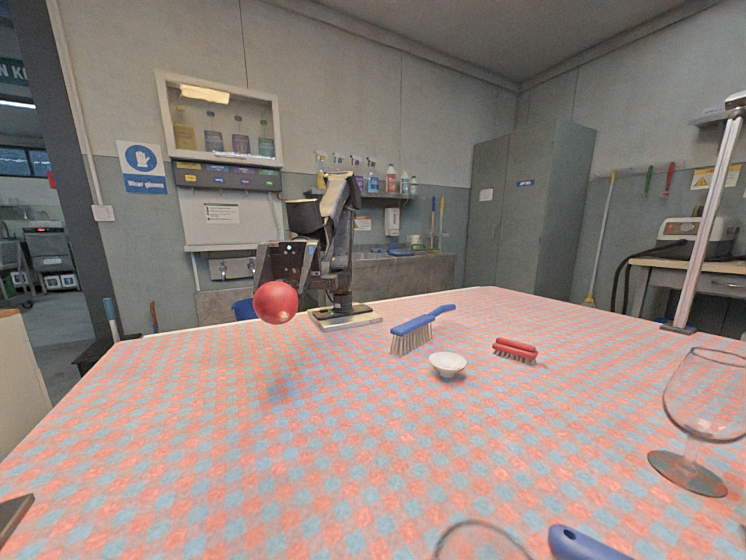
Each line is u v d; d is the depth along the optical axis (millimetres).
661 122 2021
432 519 276
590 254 2510
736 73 1714
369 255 2226
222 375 547
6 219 4598
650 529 266
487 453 356
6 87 2145
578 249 2590
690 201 1942
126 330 1709
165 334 766
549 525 270
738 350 644
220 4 1613
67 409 446
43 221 4513
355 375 544
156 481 319
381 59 2137
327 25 1908
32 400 1156
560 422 411
